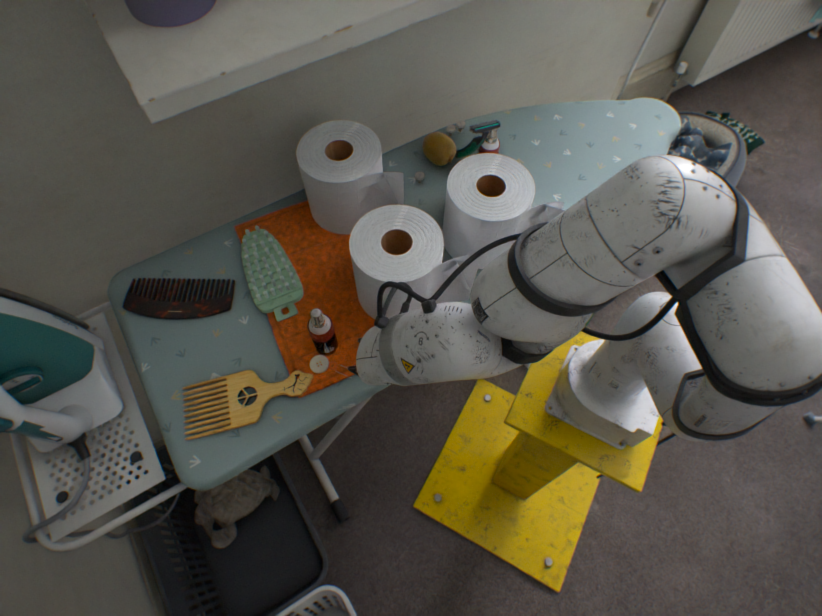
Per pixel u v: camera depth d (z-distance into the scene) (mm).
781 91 2197
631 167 364
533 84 990
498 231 670
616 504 1402
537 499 1396
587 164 848
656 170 348
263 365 678
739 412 417
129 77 426
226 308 712
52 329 598
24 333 553
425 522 1379
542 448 993
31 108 548
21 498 862
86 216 684
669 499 1408
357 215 741
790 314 354
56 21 501
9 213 624
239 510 1328
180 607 1103
